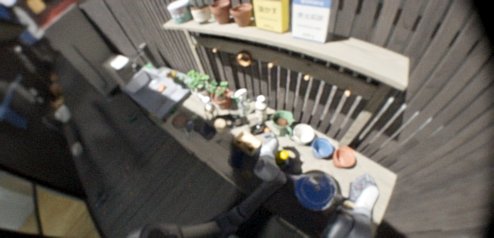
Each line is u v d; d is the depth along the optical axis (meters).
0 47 3.132
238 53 0.836
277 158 0.770
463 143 0.317
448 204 0.454
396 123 0.535
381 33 0.377
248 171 0.925
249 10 0.566
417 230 0.610
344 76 0.547
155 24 1.319
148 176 2.119
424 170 0.521
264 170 0.616
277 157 0.770
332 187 0.670
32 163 1.712
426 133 0.435
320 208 0.646
